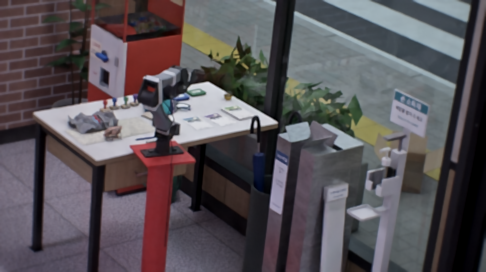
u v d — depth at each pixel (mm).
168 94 5067
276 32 5768
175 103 5812
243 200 6199
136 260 5888
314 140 5152
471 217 4956
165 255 5426
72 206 6363
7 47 6790
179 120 5697
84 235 6075
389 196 5102
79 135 5401
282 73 5873
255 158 5657
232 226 6318
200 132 5585
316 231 5322
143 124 5596
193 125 5653
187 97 5950
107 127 5465
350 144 5283
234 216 6288
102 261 5845
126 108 5768
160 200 5276
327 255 5327
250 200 5705
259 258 5728
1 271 5660
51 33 6941
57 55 7024
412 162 6835
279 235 5429
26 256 5816
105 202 6446
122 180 5321
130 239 6084
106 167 5235
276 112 5950
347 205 5390
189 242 6117
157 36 6459
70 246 5953
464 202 4922
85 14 6649
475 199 4921
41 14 6849
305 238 5293
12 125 7011
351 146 5263
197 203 6442
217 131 5617
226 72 6227
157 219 5312
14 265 5724
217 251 6057
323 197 5252
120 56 6193
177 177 6679
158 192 5259
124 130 5507
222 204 6360
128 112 5728
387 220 5138
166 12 6448
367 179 5049
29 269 5703
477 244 4954
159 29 6339
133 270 5793
